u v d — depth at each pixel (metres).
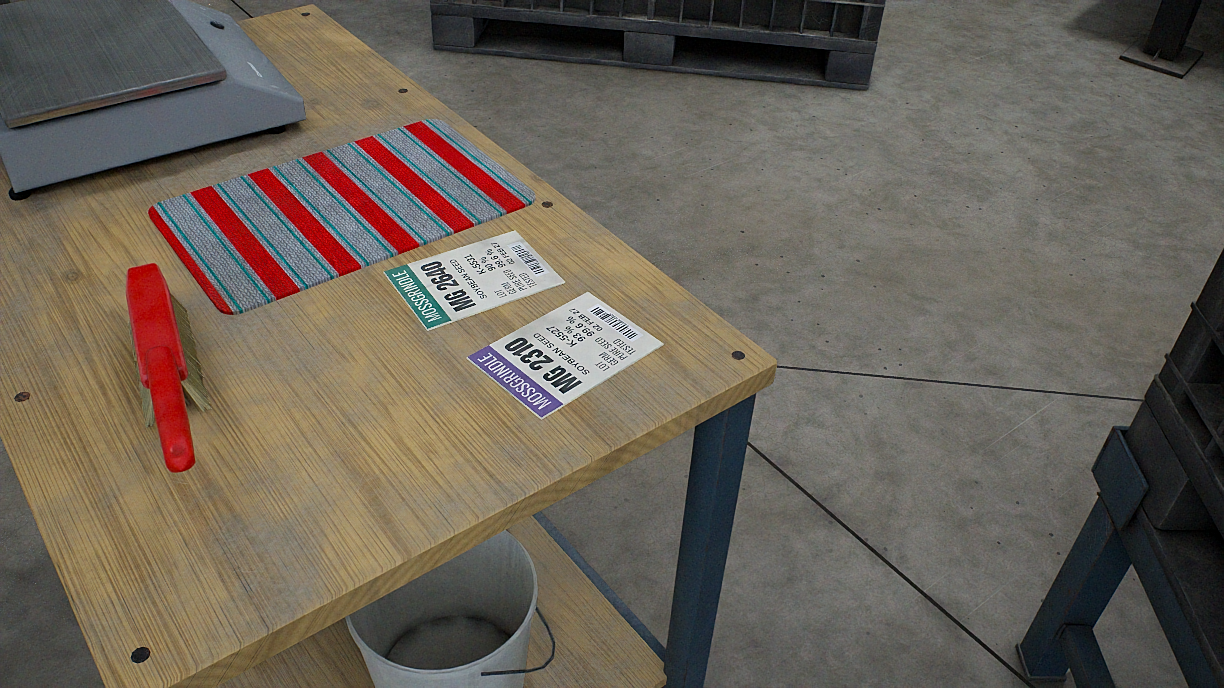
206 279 0.990
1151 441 1.289
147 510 0.773
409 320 0.960
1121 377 2.221
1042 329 2.341
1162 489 1.259
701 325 0.972
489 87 3.163
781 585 1.762
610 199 2.693
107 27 1.192
